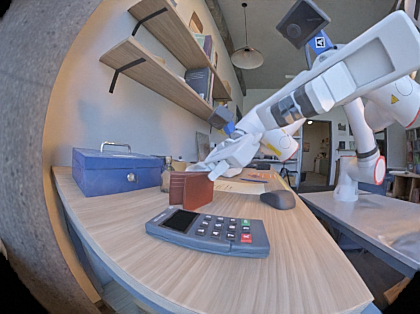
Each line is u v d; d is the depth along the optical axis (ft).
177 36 2.363
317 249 0.357
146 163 1.156
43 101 0.465
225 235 0.480
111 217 0.514
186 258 0.376
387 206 0.635
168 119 3.174
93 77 1.329
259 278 0.275
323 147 21.820
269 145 1.281
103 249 0.277
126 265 0.254
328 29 4.794
